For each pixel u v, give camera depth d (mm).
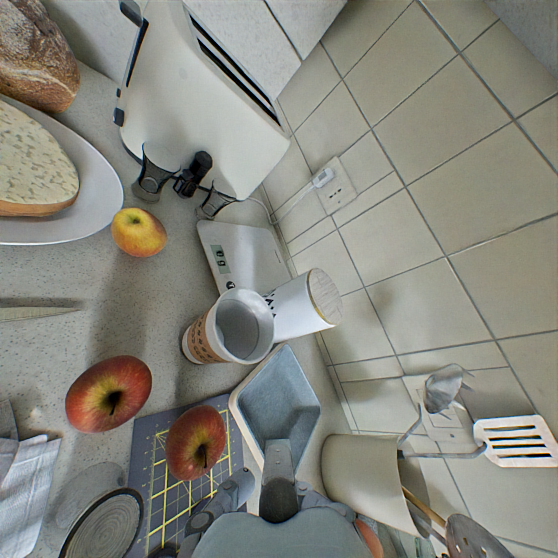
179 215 354
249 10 364
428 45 348
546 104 272
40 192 190
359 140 427
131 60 283
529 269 288
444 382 280
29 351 176
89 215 240
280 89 506
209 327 207
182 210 363
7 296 179
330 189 463
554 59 254
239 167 391
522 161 288
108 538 122
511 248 298
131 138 304
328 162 463
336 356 481
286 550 57
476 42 312
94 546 117
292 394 362
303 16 396
